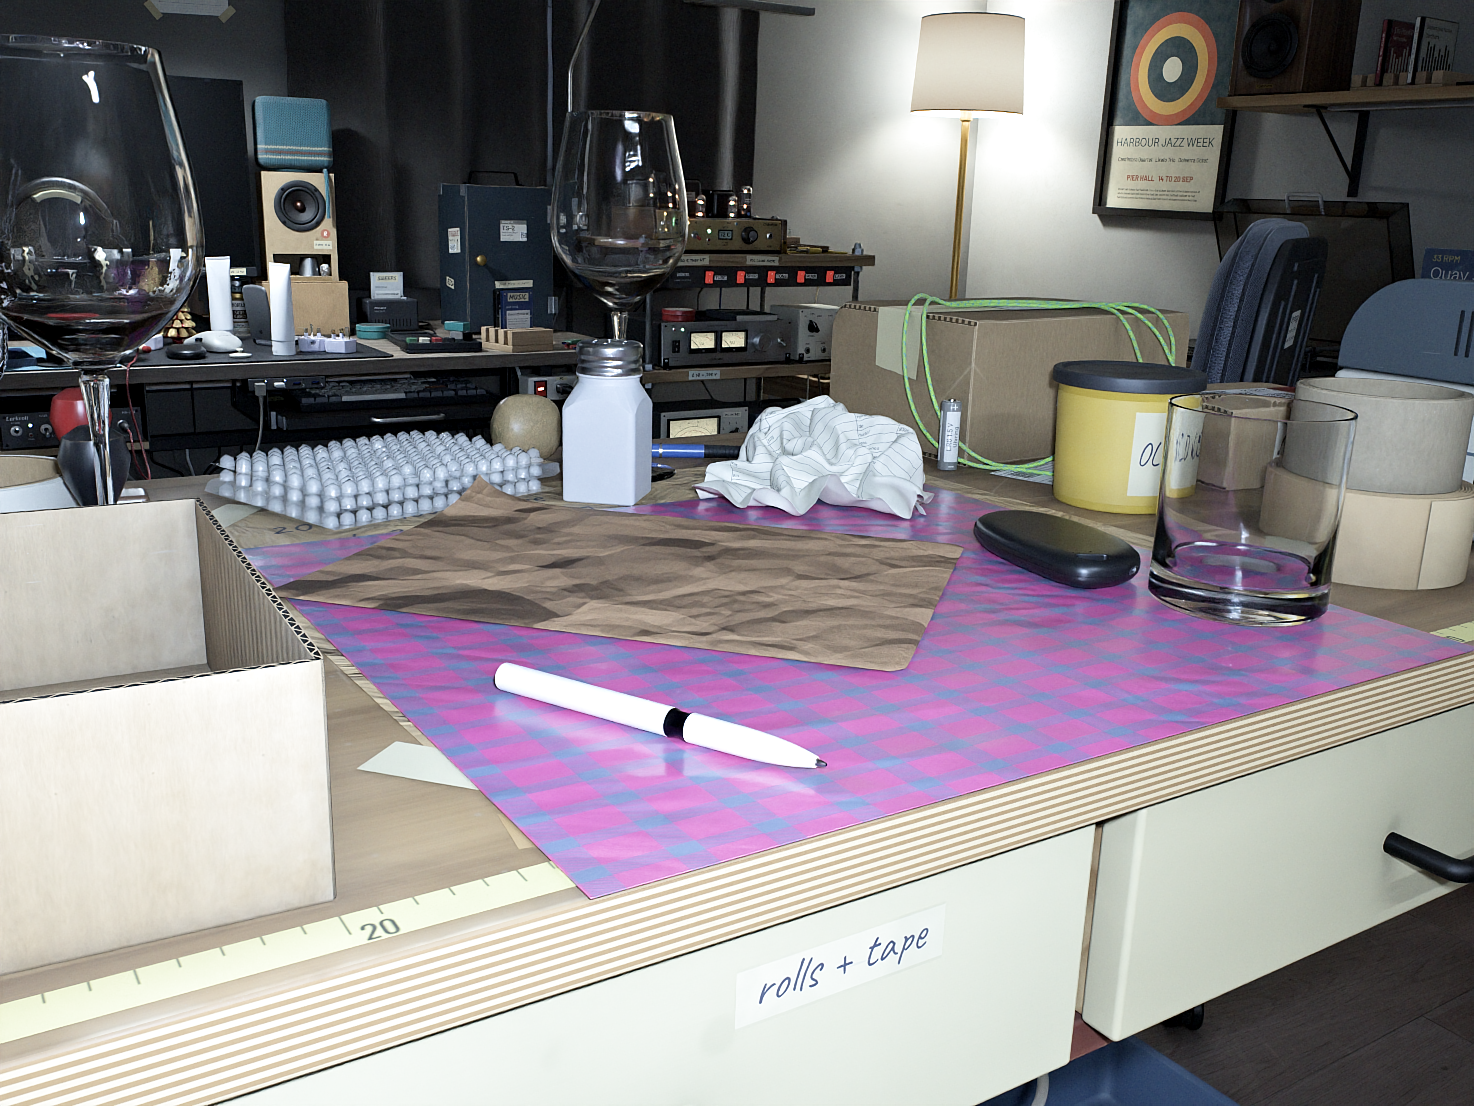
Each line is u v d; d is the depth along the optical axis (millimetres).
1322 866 587
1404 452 673
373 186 2862
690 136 3279
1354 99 2634
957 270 3680
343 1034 328
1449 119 2706
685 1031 405
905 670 537
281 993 317
